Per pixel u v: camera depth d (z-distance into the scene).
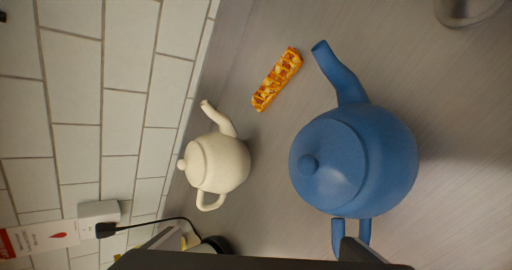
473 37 0.204
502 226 0.199
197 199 0.468
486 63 0.199
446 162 0.226
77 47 0.349
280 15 0.373
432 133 0.232
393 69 0.255
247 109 0.458
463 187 0.217
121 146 0.501
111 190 0.571
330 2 0.305
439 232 0.235
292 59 0.345
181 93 0.482
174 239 0.131
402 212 0.260
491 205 0.204
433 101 0.230
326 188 0.209
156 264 0.069
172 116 0.509
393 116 0.210
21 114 0.374
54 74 0.358
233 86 0.488
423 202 0.243
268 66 0.404
